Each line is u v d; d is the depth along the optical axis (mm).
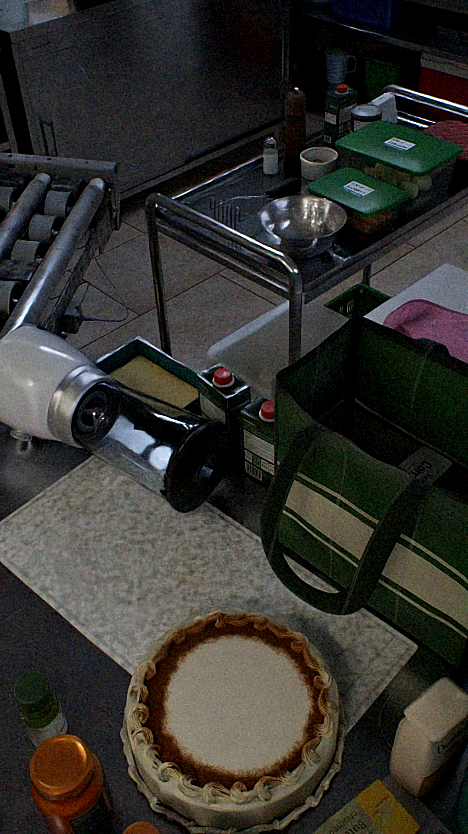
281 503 856
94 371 1182
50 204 2196
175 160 3621
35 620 1026
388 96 2068
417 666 960
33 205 2181
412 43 3663
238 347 2019
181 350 2901
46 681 849
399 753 815
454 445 973
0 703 944
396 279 3189
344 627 998
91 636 1001
